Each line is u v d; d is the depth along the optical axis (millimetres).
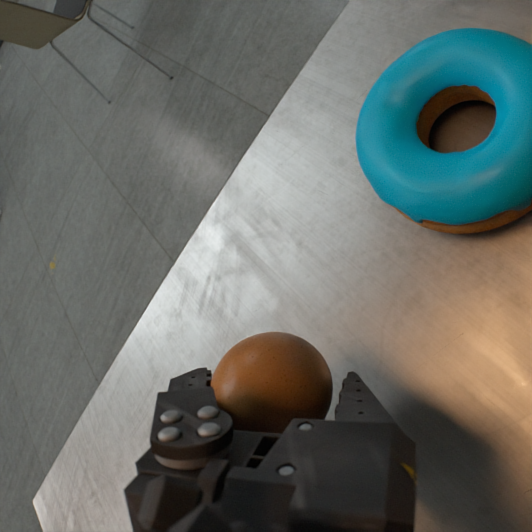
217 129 1678
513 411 174
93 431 340
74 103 2566
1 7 1475
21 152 2948
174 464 109
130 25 2328
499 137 168
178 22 2057
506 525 163
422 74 198
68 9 1786
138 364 322
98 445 332
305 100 282
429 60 196
